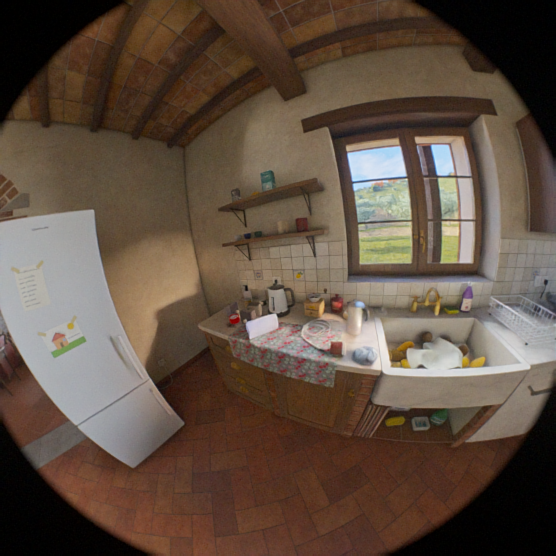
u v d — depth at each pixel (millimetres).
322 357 644
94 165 742
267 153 1085
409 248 8253
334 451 639
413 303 780
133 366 645
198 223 1722
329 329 835
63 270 396
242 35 287
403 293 849
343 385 618
